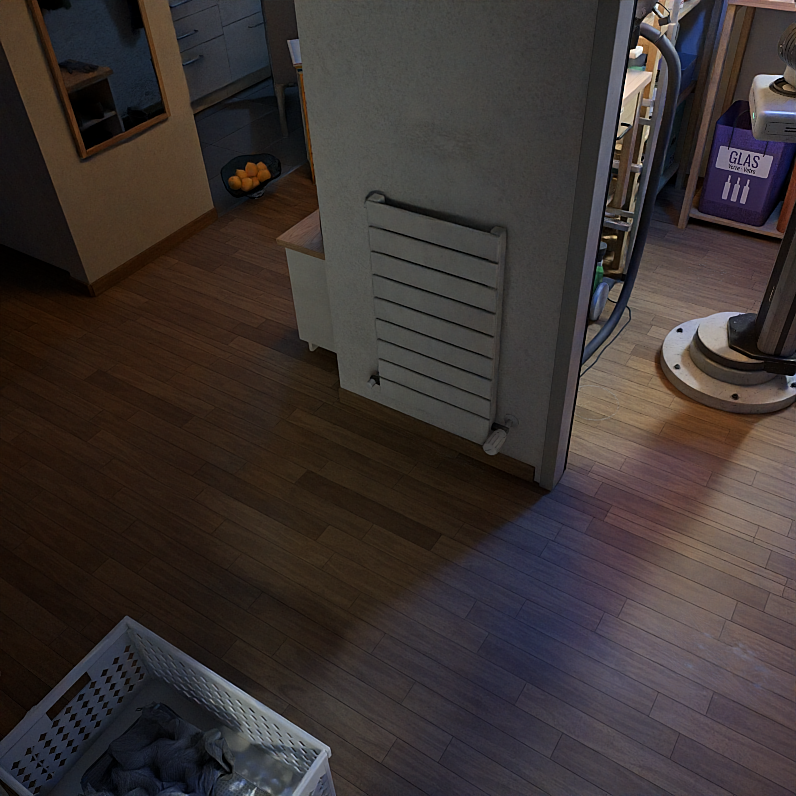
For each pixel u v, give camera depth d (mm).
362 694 1855
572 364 2002
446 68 1692
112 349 2921
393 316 2147
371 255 2053
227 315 3057
